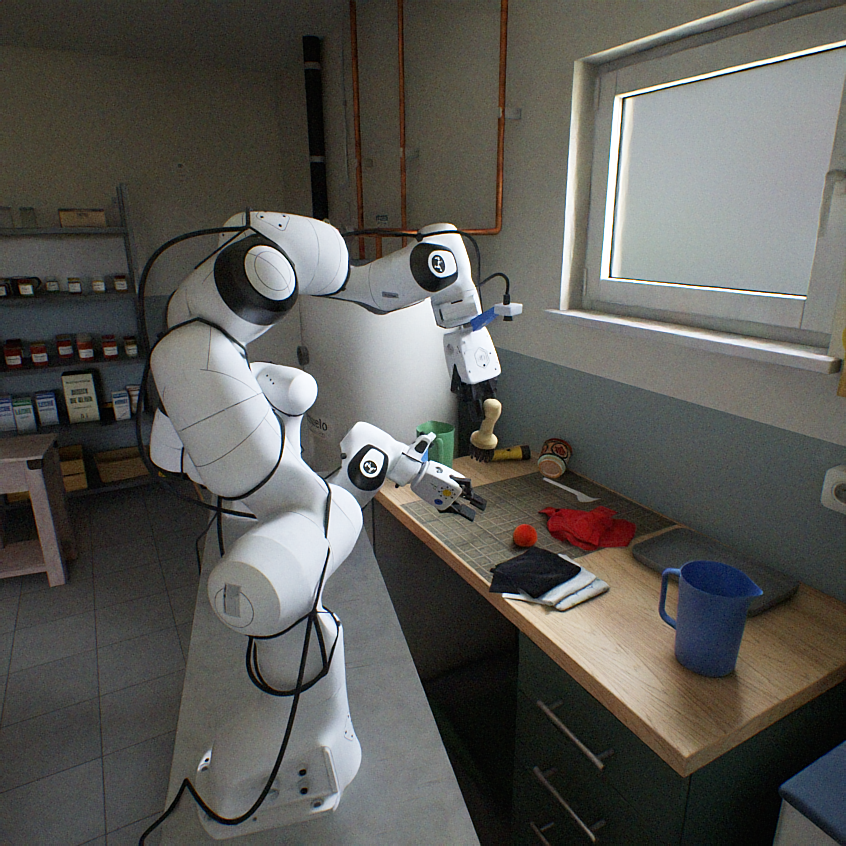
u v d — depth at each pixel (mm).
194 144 3801
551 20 1734
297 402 1471
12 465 2696
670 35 1458
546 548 1468
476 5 2020
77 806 1798
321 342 1994
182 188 3832
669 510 1625
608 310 1824
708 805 967
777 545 1369
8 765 1937
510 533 1540
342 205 3277
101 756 1967
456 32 2140
